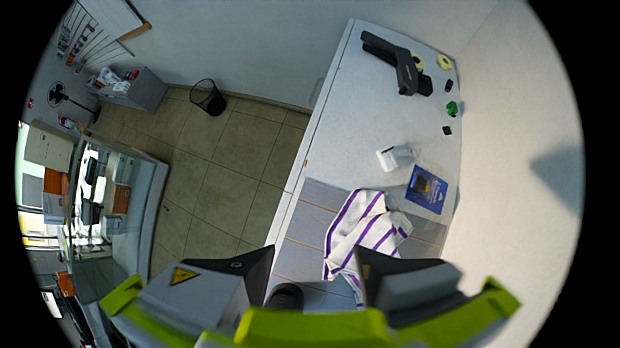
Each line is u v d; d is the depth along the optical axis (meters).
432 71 0.392
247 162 1.317
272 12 0.519
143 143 1.432
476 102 0.295
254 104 1.391
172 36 0.705
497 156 0.214
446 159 0.352
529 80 0.093
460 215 0.302
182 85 1.422
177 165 1.357
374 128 0.374
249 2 0.475
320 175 0.365
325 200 0.354
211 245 1.236
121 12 0.330
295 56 0.769
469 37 0.274
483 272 0.170
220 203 1.282
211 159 1.341
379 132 0.372
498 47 0.162
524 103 0.124
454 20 0.259
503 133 0.197
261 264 0.090
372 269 0.076
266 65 0.903
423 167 0.353
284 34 0.636
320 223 0.348
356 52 0.410
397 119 0.374
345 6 0.416
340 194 0.354
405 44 0.412
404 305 0.050
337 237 0.335
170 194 1.321
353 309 0.313
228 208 1.273
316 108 0.390
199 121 1.406
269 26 0.602
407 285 0.052
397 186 0.352
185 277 0.057
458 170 0.345
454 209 0.331
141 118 1.492
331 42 0.613
